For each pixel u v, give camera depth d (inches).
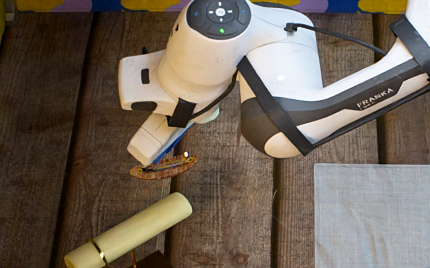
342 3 81.15
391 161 73.28
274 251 68.36
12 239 67.80
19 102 74.93
